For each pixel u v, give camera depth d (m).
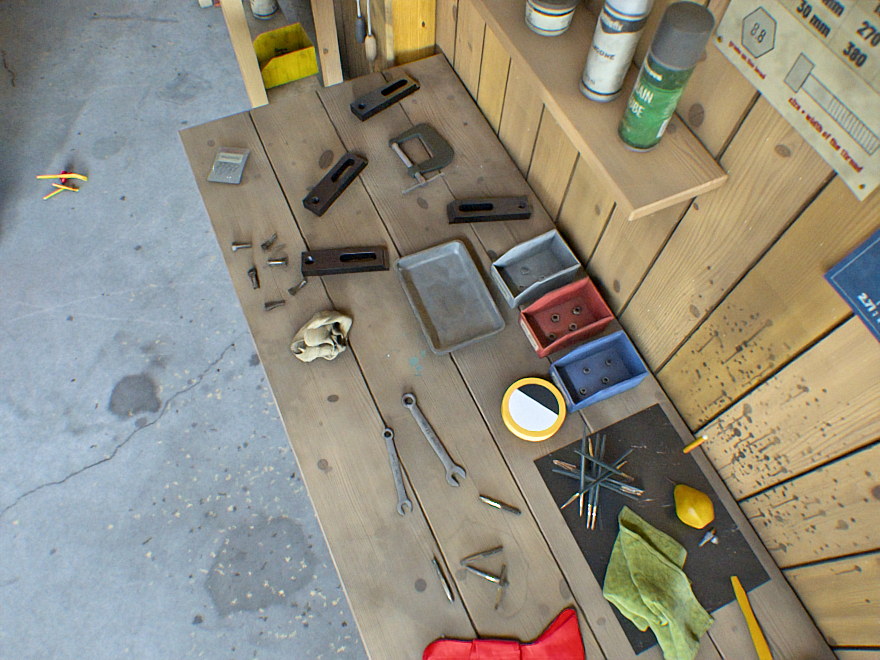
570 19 1.010
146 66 2.859
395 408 1.251
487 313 1.350
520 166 1.540
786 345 0.926
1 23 2.961
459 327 1.333
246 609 1.856
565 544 1.144
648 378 1.299
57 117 2.703
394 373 1.285
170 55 2.896
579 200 1.334
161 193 2.536
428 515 1.159
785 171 0.811
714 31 0.832
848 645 1.043
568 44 1.015
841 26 0.665
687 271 1.081
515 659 1.047
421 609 1.087
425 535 1.143
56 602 1.846
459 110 1.623
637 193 0.880
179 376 2.182
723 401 1.121
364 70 2.570
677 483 1.200
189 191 2.545
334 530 1.142
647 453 1.225
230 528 1.959
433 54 1.778
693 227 1.023
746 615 1.087
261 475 2.037
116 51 2.898
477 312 1.351
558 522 1.161
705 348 1.115
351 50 2.653
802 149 0.774
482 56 1.518
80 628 1.817
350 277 1.385
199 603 1.859
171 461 2.047
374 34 1.707
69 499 1.982
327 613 1.859
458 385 1.278
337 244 1.423
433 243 1.433
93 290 2.324
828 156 0.740
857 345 0.806
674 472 1.210
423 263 1.402
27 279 2.336
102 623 1.826
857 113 0.687
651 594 1.057
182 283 2.350
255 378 2.188
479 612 1.088
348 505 1.163
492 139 1.581
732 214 0.929
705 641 1.078
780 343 0.936
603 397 1.252
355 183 1.504
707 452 1.232
